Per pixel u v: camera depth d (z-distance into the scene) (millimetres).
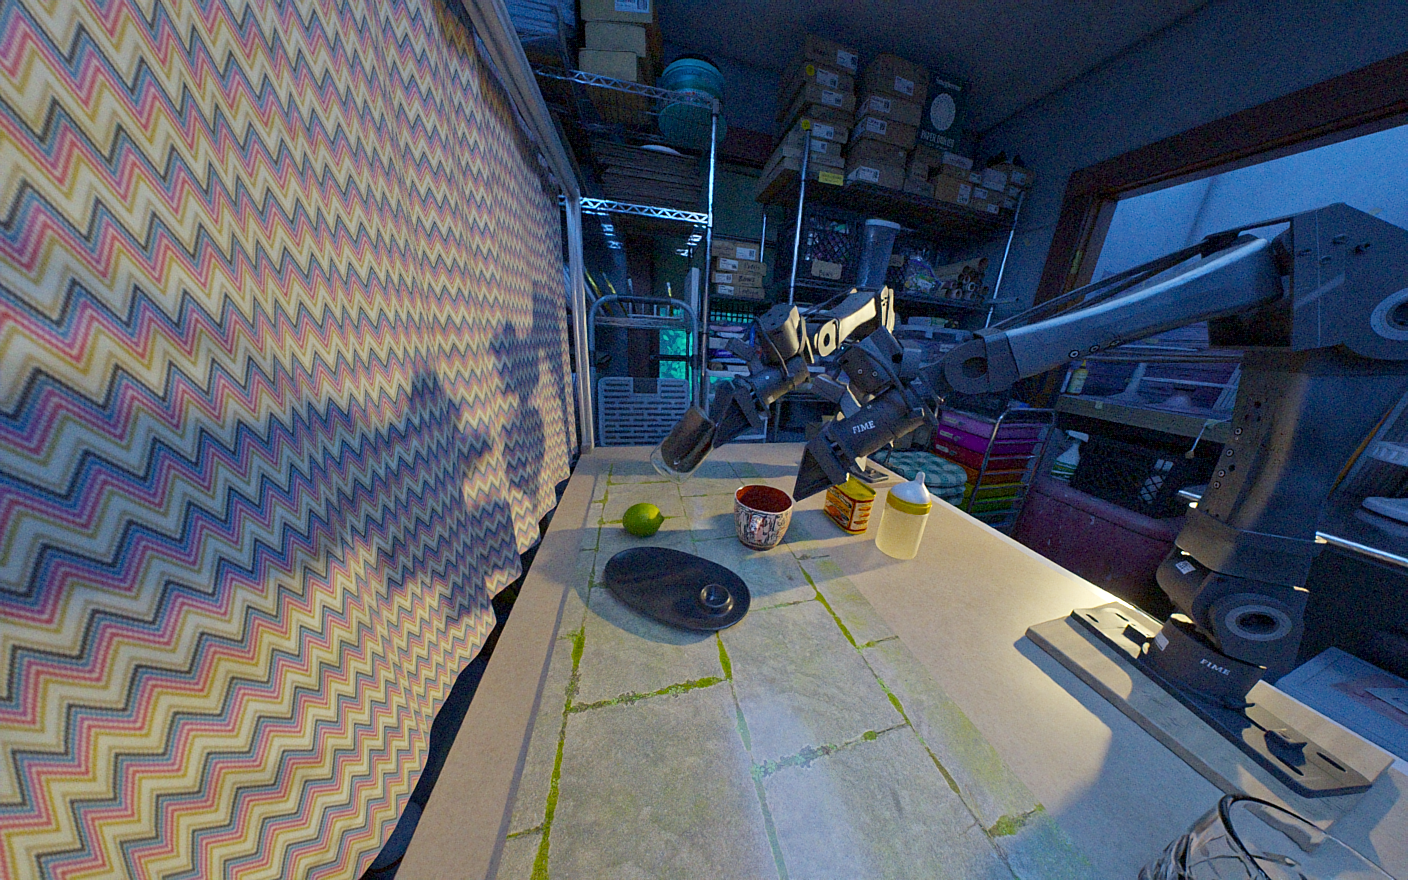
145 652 107
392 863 422
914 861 203
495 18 294
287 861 149
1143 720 285
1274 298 220
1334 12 772
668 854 202
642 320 1173
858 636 377
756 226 1698
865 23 1181
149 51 103
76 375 91
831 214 1279
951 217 1505
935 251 1930
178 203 113
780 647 359
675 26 1247
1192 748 258
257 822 138
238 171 135
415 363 249
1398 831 216
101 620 98
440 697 276
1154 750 269
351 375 195
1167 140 1070
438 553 276
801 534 579
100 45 93
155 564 108
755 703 299
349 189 190
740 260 1385
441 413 281
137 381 103
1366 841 211
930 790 240
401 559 236
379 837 192
